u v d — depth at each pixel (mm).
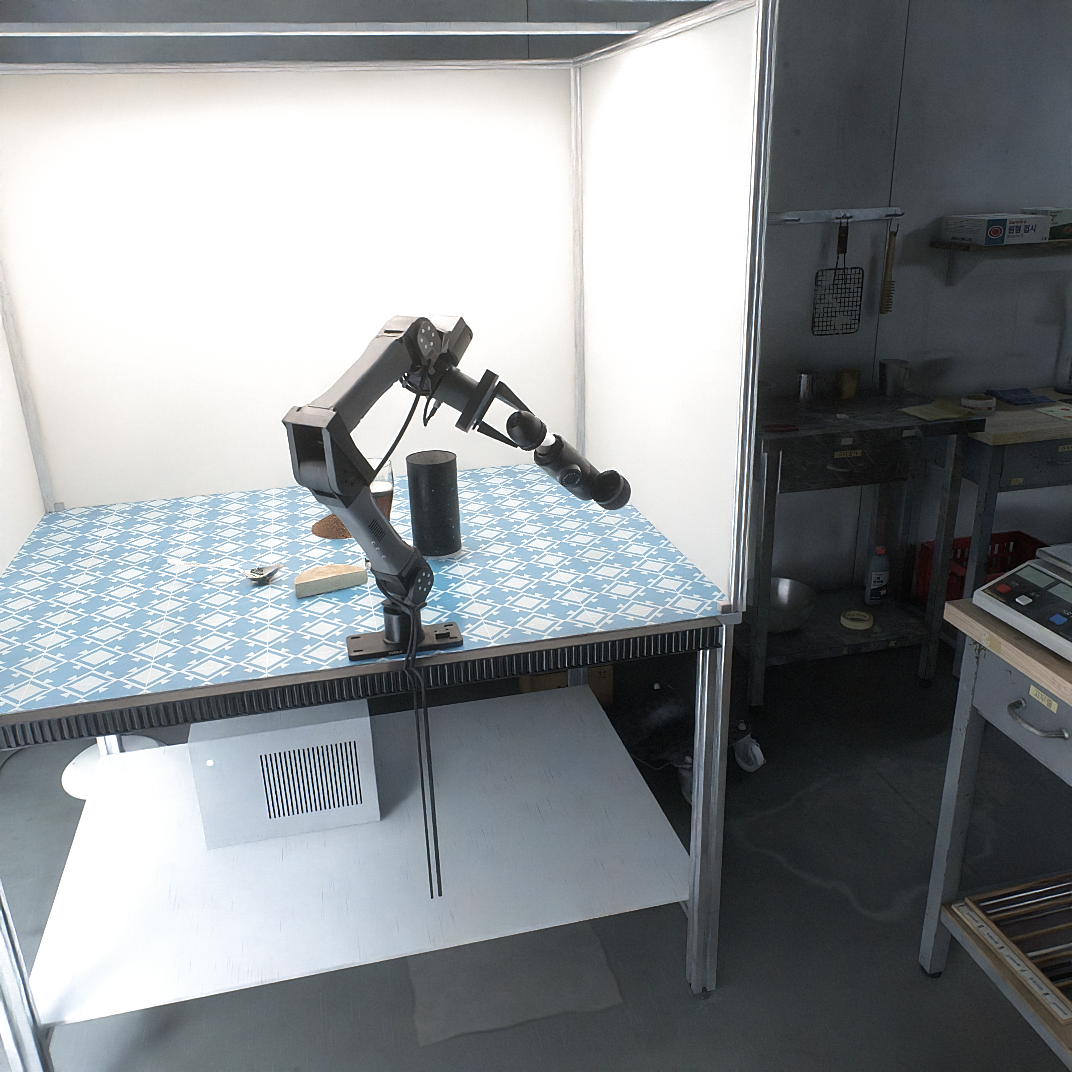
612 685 3081
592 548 1979
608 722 2572
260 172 2164
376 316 2331
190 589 1844
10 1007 1639
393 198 2248
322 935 1886
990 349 3264
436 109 2203
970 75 2919
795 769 2749
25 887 2386
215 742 2049
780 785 2681
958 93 2930
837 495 3328
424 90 2184
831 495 3322
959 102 2941
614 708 2854
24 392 2194
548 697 2702
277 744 2084
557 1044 1915
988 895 1963
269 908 1960
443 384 1512
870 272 3068
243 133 2129
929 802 2591
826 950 2120
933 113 2935
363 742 2132
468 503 2266
